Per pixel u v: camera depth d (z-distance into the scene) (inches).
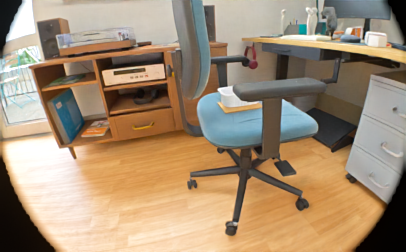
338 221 27.67
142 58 58.65
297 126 24.00
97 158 48.88
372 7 36.89
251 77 71.22
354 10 41.80
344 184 35.09
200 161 46.10
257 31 65.28
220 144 23.96
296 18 67.28
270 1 62.51
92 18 50.77
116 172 43.46
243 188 32.10
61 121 43.53
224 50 46.20
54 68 46.31
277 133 20.38
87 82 41.95
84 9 49.29
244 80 70.90
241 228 29.02
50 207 32.69
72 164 46.41
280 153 47.05
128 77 44.77
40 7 45.31
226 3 59.17
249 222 29.94
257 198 34.58
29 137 60.48
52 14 47.15
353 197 31.66
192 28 18.02
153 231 29.16
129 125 46.72
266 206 32.67
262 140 21.14
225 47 46.02
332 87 64.40
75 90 56.46
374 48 23.13
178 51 24.89
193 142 54.30
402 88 22.72
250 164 35.64
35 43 52.40
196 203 34.43
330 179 36.96
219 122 26.82
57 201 34.42
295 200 33.19
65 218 30.67
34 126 61.08
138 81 47.50
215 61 38.20
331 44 29.78
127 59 57.57
